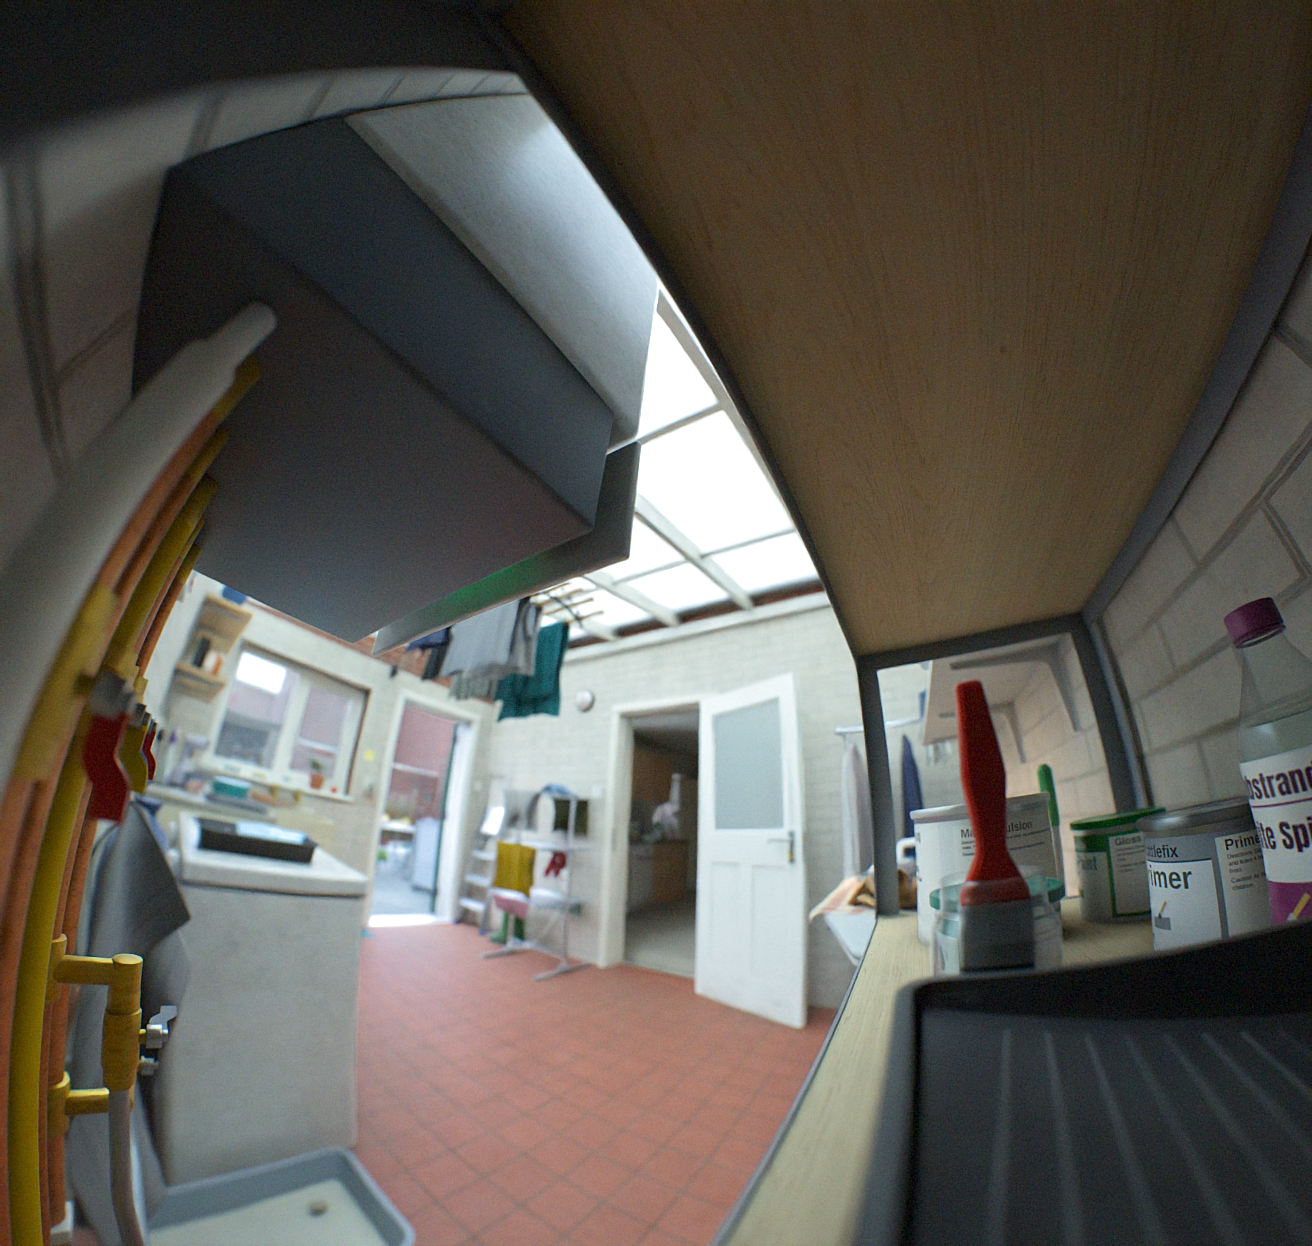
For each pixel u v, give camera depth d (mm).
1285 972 56
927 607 532
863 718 637
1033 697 836
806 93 108
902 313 204
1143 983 91
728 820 2486
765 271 193
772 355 244
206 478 182
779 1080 1185
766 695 2549
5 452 54
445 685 3819
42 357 53
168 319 96
